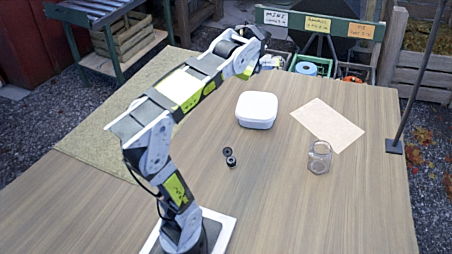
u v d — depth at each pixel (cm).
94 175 73.5
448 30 250.5
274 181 77.8
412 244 61.0
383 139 93.2
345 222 66.0
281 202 71.4
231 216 66.7
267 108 98.5
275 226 64.9
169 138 42.2
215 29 340.2
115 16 191.3
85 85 223.1
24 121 184.2
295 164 83.9
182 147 87.1
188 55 137.7
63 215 63.8
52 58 227.1
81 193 68.6
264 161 84.6
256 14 179.2
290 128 98.4
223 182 76.4
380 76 224.7
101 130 88.8
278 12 174.4
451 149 180.5
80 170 74.5
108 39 187.7
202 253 56.2
